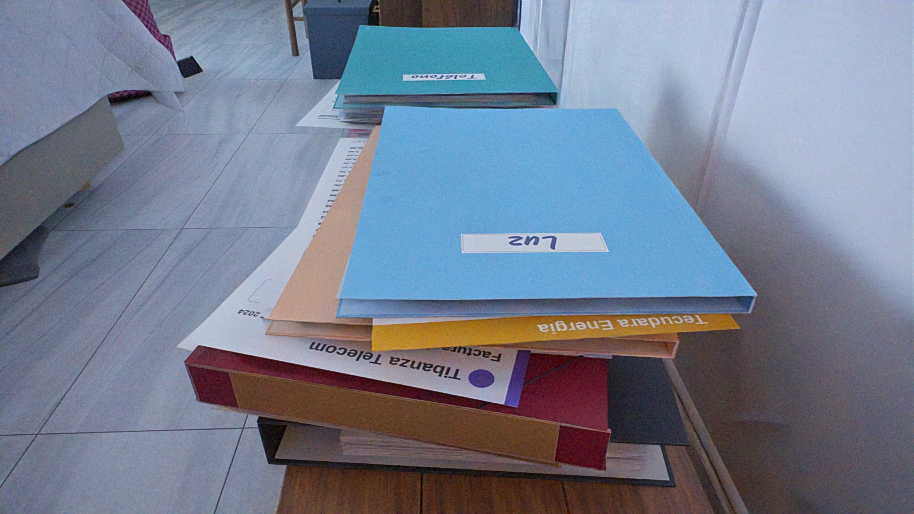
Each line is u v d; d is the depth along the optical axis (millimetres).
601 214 414
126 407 898
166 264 1228
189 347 420
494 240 384
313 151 1735
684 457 417
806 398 482
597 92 1213
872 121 403
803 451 487
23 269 1193
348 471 406
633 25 988
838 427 444
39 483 785
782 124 508
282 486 396
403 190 445
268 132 1862
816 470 471
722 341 623
